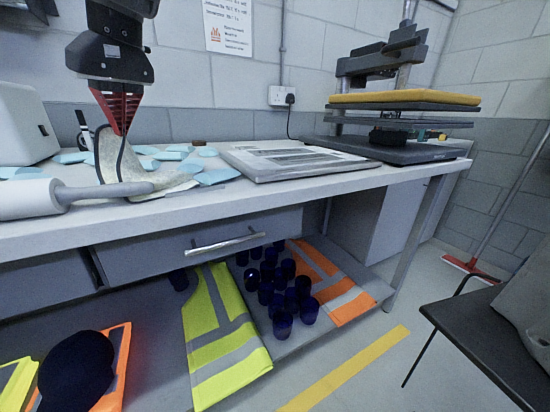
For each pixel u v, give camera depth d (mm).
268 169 477
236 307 933
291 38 998
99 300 982
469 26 1376
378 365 937
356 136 1063
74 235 274
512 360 241
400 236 1490
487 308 306
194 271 1176
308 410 788
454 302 314
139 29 274
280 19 944
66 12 653
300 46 1033
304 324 901
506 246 1404
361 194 1329
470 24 1371
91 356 621
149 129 876
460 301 316
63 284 341
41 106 574
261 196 390
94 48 248
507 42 1245
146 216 307
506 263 1419
